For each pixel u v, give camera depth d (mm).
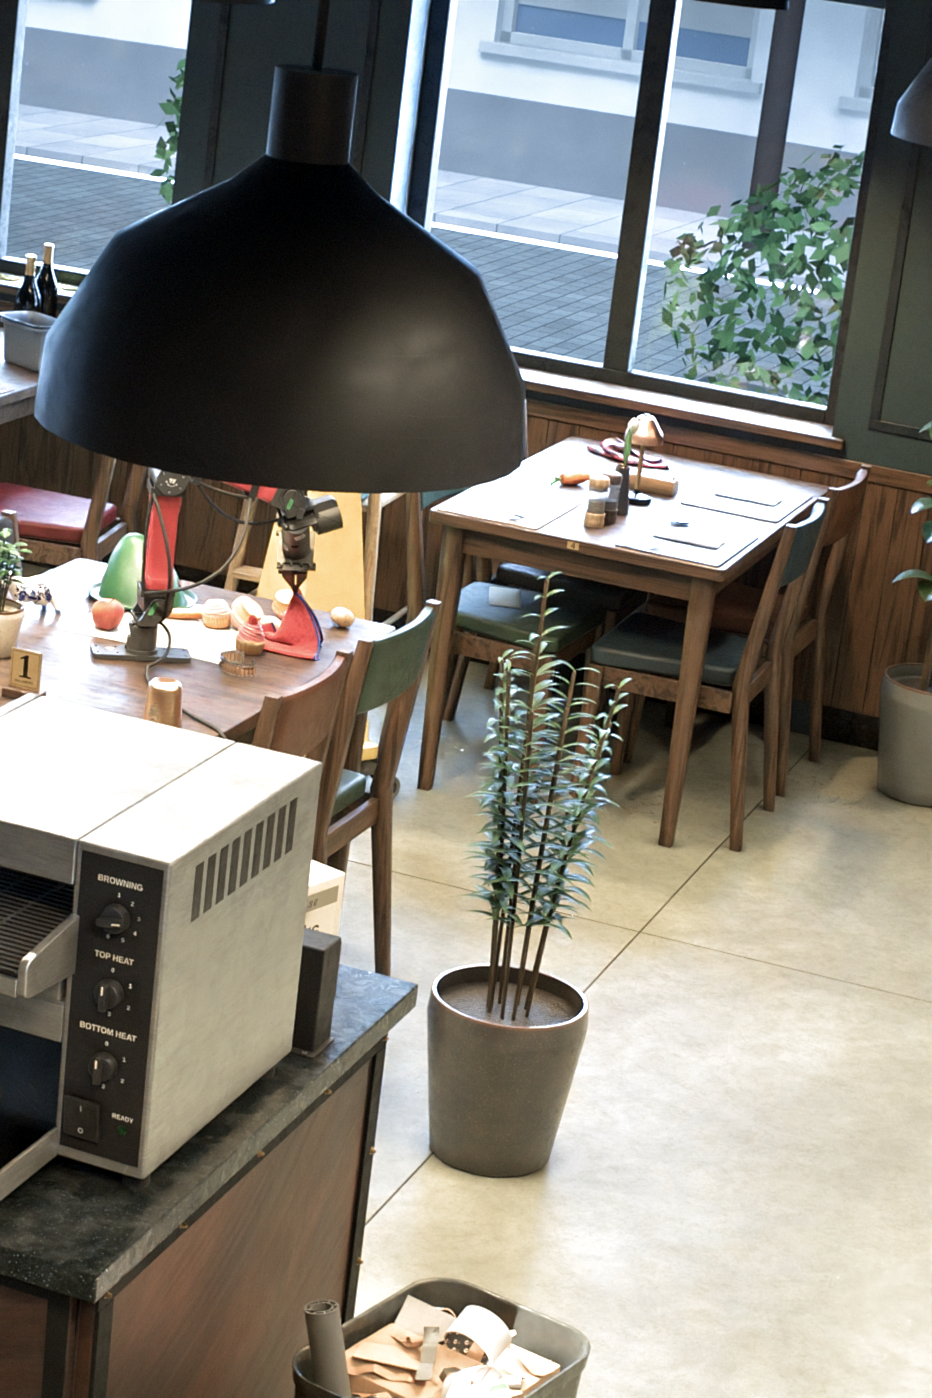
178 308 1893
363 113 8534
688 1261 5354
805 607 8122
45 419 1966
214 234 1921
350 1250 4194
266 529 8974
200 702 5739
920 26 7904
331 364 1877
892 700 7959
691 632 7301
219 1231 3667
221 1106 3627
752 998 6586
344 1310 4223
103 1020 3396
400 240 1949
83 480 9159
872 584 8335
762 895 7219
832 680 8446
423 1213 5421
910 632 8328
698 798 7867
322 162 1958
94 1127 3427
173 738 3730
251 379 1870
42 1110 3548
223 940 3516
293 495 5925
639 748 8219
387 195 8576
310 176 1951
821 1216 5586
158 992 3362
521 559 7432
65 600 6300
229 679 5901
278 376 1871
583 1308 5143
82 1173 3484
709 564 7214
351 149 8581
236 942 3558
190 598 6399
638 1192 5602
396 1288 5137
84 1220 3373
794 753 8338
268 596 7400
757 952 6855
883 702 8008
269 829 3582
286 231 1917
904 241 8060
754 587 8463
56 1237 3326
